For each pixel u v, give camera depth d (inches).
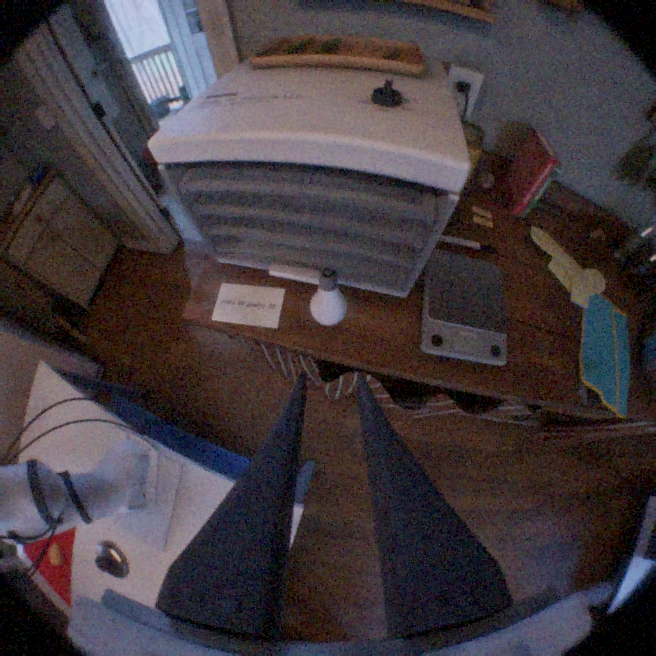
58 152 29.34
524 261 19.16
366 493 43.26
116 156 36.03
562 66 9.21
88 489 12.95
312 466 40.81
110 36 31.45
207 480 20.67
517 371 15.95
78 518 10.79
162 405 49.83
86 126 26.32
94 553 16.16
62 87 17.51
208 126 8.83
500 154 20.51
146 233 54.81
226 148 9.13
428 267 18.30
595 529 31.97
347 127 8.20
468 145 16.95
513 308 17.65
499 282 17.59
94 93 38.52
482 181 21.17
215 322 17.97
